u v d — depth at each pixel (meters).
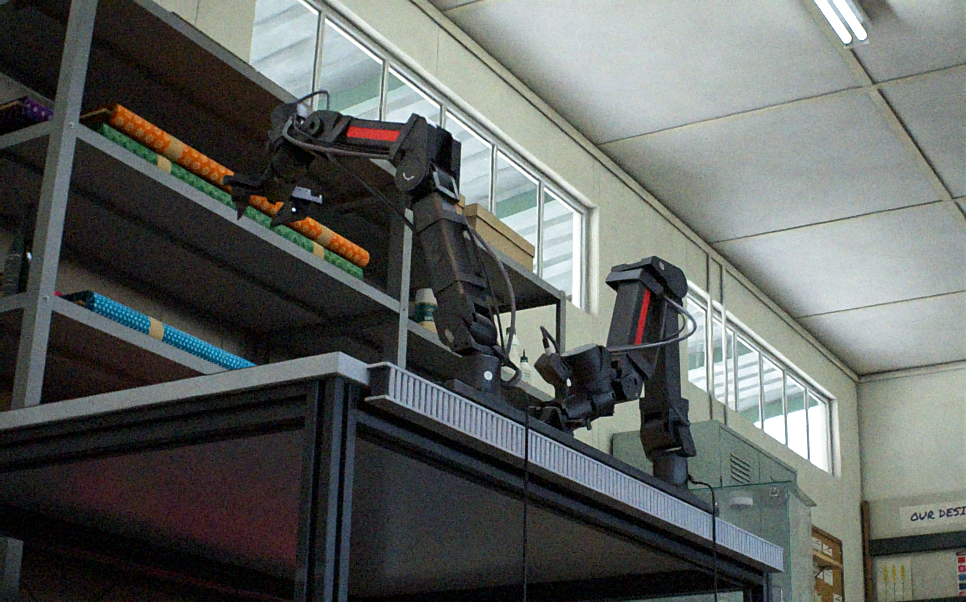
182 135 3.686
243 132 3.666
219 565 2.791
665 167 6.423
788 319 8.138
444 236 2.125
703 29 5.342
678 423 2.538
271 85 3.431
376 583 3.004
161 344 2.965
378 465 2.080
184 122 3.619
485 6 5.178
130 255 3.483
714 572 2.450
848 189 6.627
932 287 7.770
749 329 7.640
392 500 2.287
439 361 4.233
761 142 6.194
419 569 2.848
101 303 2.857
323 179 3.935
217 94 3.486
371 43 4.909
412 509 2.346
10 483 2.215
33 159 2.989
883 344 8.639
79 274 3.486
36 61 3.323
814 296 7.899
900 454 8.929
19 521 2.385
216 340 3.905
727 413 7.103
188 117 3.556
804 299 7.941
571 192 6.067
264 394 1.732
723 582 2.795
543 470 2.015
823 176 6.502
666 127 6.069
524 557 1.910
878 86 5.713
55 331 2.908
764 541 2.680
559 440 2.145
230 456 2.040
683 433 2.544
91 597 3.354
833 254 7.346
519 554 2.695
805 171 6.455
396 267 3.897
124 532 2.551
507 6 5.196
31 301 2.684
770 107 5.887
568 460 2.070
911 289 7.798
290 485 2.199
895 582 8.666
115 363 3.100
